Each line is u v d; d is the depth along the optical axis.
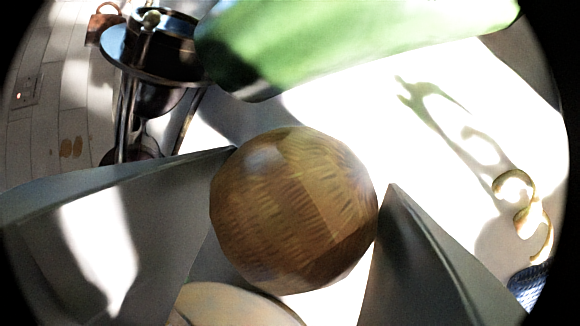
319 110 0.083
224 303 0.084
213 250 0.161
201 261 0.185
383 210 0.057
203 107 0.129
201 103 0.130
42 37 0.145
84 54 0.268
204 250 0.173
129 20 0.052
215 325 0.067
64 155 0.226
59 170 0.213
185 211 0.051
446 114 0.053
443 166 0.057
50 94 0.199
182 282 0.053
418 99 0.058
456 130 0.052
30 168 0.154
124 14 0.291
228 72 0.056
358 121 0.074
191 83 0.072
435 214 0.061
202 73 0.082
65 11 0.185
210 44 0.051
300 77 0.057
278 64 0.051
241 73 0.056
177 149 0.150
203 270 0.188
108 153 0.135
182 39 0.063
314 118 0.085
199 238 0.059
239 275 0.147
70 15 0.206
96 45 0.240
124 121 0.071
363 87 0.070
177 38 0.061
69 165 0.233
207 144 0.133
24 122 0.142
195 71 0.079
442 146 0.056
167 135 0.172
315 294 0.104
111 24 0.231
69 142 0.238
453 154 0.054
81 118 0.266
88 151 0.273
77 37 0.243
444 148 0.056
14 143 0.120
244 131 0.110
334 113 0.079
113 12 0.330
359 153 0.076
